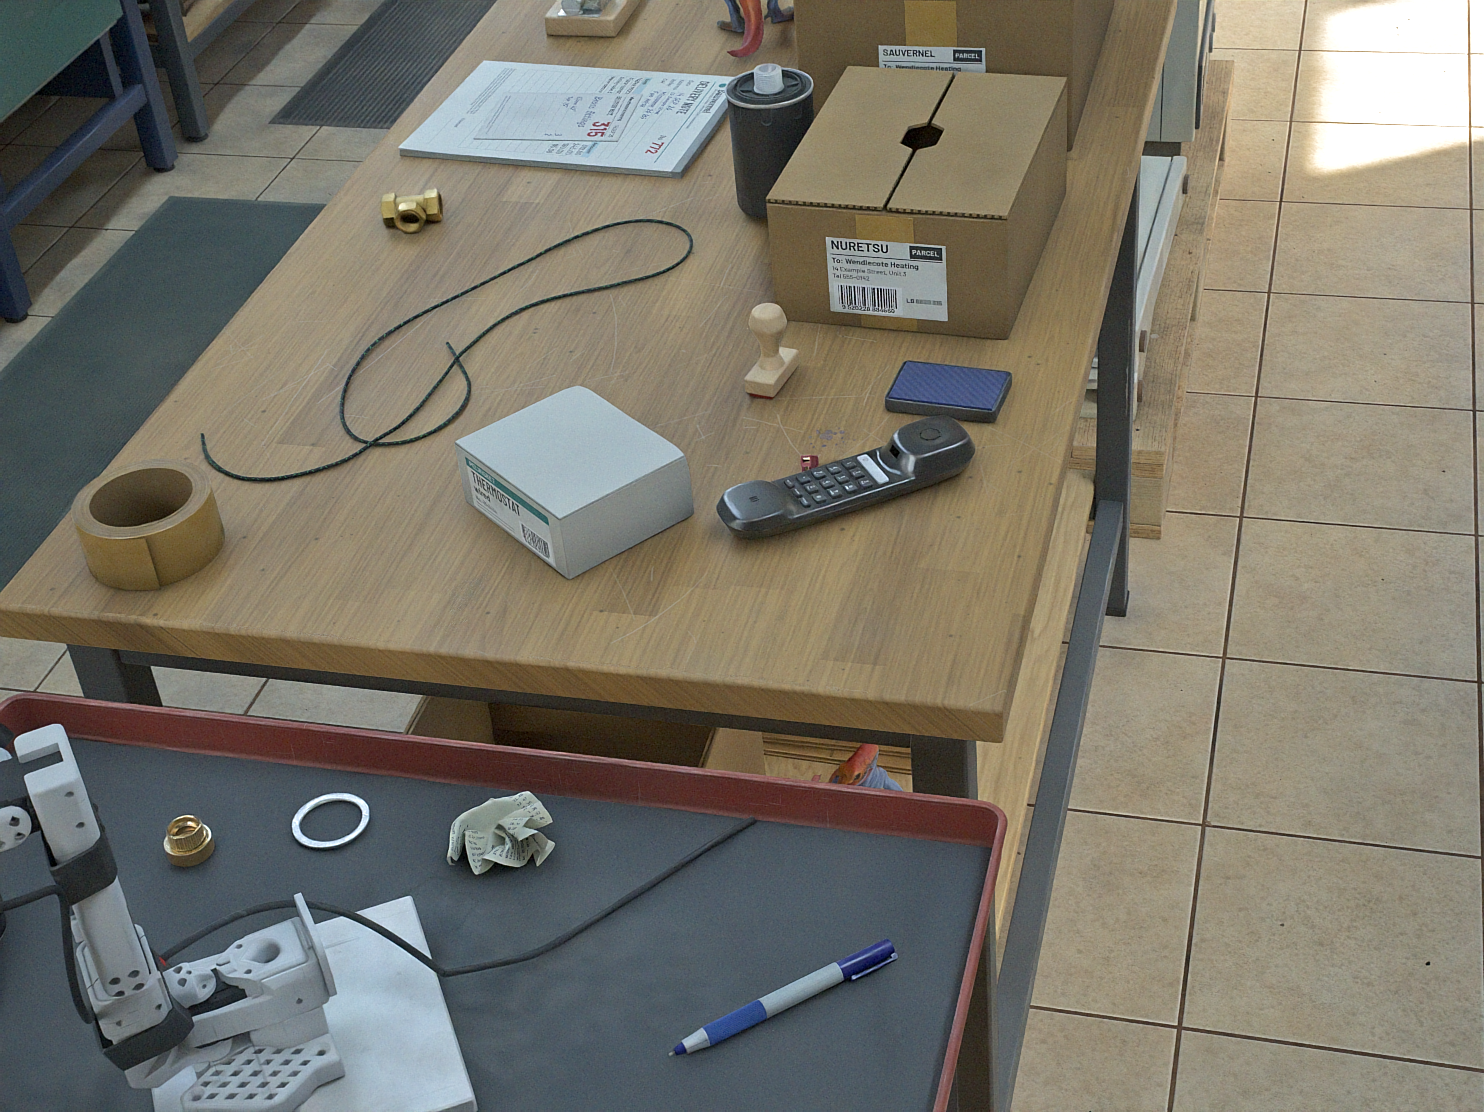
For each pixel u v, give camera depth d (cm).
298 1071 119.7
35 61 359.6
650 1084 120.8
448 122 218.1
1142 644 272.1
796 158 181.6
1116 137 204.9
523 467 158.2
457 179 209.2
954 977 125.2
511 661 149.3
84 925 109.1
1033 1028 224.2
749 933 129.3
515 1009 126.0
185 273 371.1
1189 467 301.9
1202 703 262.3
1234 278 342.0
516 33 236.5
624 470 156.8
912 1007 123.7
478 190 207.0
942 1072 116.1
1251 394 315.3
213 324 356.1
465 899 133.5
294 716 274.4
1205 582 281.1
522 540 159.4
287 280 195.6
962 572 152.9
